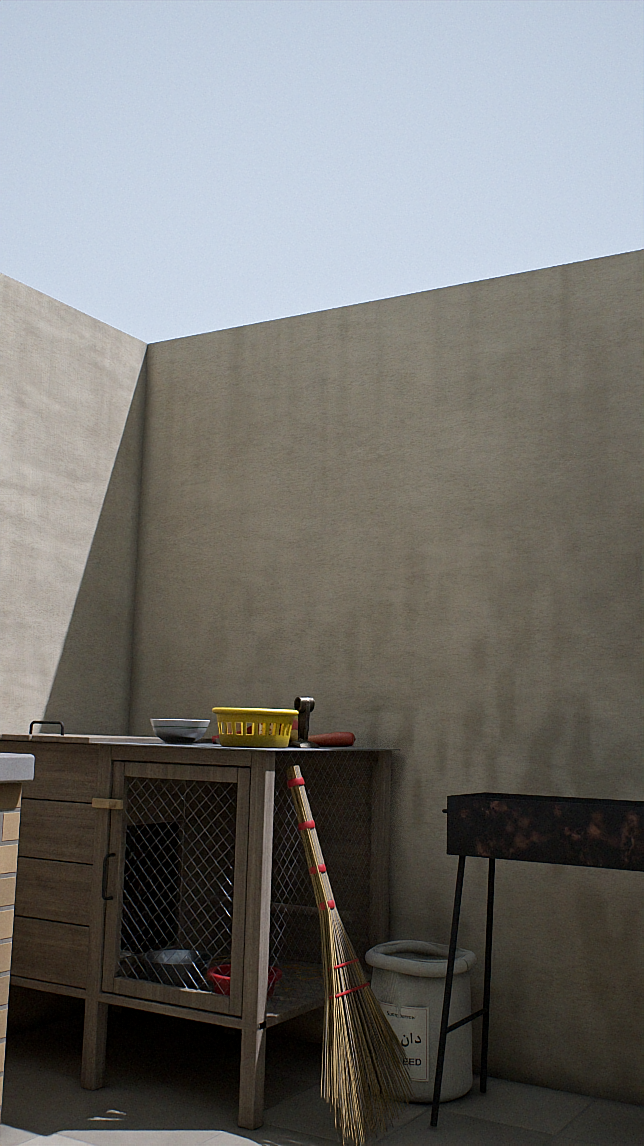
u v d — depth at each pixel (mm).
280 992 2679
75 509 3352
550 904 2765
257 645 3308
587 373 2898
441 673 2995
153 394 3643
